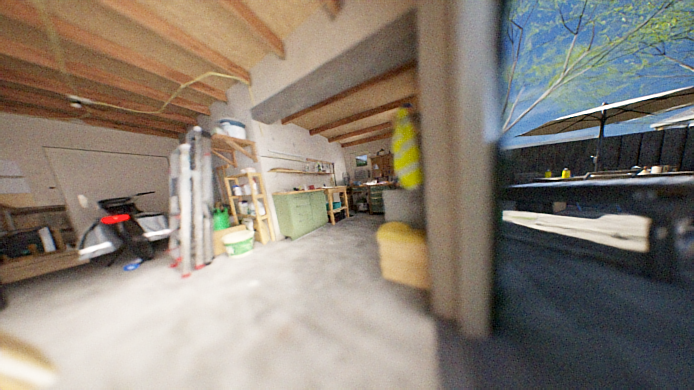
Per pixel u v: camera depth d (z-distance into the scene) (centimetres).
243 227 185.8
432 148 60.8
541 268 101.3
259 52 137.3
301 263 130.4
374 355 57.4
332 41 105.9
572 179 242.0
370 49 94.1
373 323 70.4
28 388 52.4
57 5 95.0
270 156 177.8
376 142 325.1
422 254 86.9
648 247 84.6
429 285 88.3
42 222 192.5
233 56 139.5
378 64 102.9
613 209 224.2
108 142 238.4
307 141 252.3
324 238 187.8
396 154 93.8
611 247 121.1
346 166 374.4
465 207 53.6
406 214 120.1
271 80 143.2
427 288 89.2
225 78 165.7
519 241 142.8
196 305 89.8
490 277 65.7
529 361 52.3
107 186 243.8
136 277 126.5
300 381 51.3
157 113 210.8
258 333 69.5
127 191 260.1
